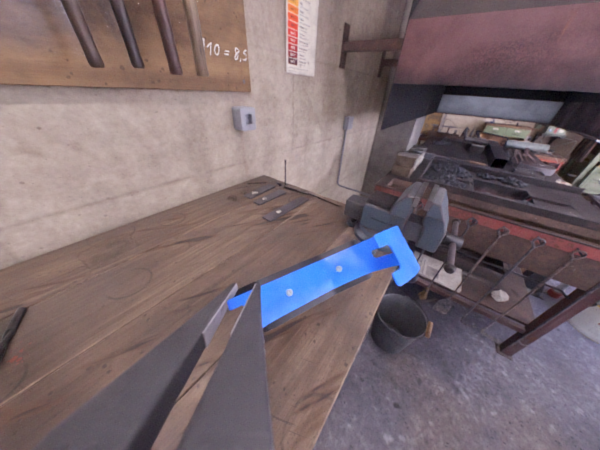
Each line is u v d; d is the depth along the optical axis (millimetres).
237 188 777
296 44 792
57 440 76
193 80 545
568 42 589
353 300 388
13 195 387
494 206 996
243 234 540
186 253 468
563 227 884
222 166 738
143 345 302
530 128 3081
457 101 2367
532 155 2023
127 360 285
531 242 821
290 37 757
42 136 389
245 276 422
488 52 687
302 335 328
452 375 1047
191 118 593
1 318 322
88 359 283
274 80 780
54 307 342
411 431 862
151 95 499
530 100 2041
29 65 340
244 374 101
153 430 88
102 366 277
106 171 485
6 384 254
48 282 383
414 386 998
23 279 385
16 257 420
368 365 1065
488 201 1001
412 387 994
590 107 1470
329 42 951
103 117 446
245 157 808
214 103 630
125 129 484
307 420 243
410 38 787
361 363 1071
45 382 258
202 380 270
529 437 865
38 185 408
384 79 1657
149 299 365
